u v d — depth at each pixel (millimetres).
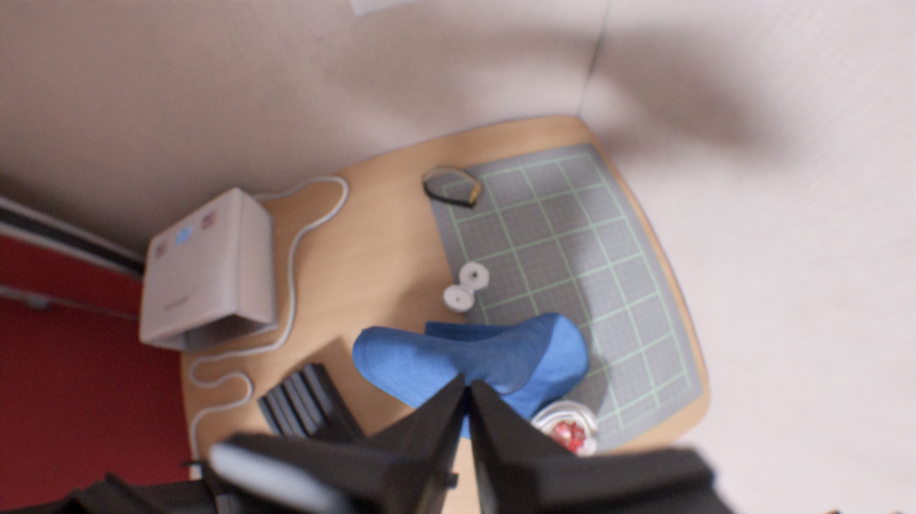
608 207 316
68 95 108
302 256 323
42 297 214
